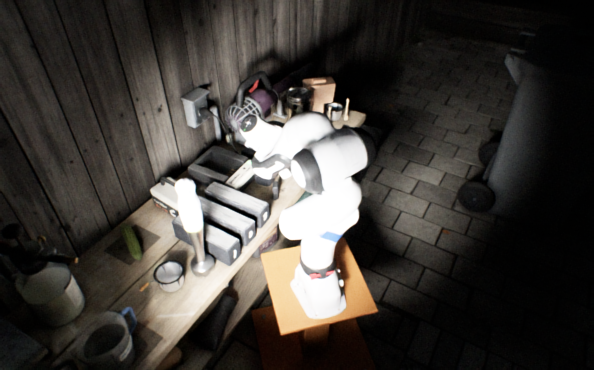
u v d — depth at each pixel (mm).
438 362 1813
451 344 1874
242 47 1852
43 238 1139
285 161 1209
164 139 1622
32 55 1095
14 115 1105
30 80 1111
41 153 1206
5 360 1097
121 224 1502
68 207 1348
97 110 1319
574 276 2167
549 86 1898
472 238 2345
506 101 3410
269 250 1912
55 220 1323
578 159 2027
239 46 1831
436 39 4271
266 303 2021
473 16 4229
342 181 1046
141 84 1434
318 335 1728
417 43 4200
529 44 2032
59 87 1186
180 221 1427
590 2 4248
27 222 1243
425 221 2427
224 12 1672
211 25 1634
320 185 1010
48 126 1197
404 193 2599
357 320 1963
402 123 3167
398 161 2831
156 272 1296
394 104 3359
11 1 1017
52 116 1197
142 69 1416
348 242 2308
